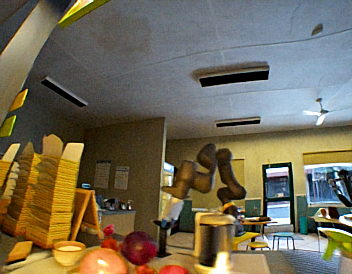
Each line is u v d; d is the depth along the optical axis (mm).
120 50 2227
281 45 1865
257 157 4770
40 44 1158
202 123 4596
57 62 2342
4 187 681
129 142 4470
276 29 1653
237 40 1941
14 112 3119
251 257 620
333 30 1566
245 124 4298
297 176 4105
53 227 607
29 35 1079
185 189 735
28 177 768
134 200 3857
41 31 1162
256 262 560
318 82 2415
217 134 5327
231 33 1846
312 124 4062
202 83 2825
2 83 922
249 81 2633
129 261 534
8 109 948
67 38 1906
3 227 728
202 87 2933
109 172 4380
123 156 4393
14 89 985
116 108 3967
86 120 4685
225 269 236
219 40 1982
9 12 1454
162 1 1494
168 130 5204
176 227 4598
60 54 2179
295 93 2847
